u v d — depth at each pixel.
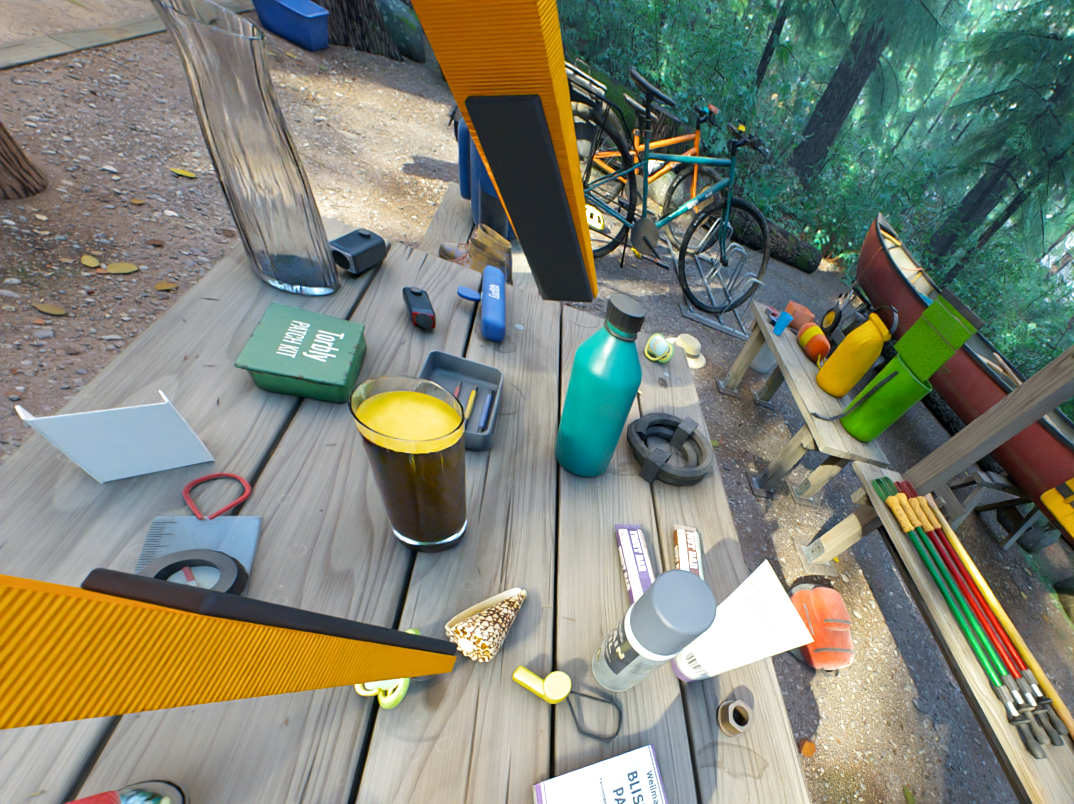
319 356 0.377
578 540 0.423
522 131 0.061
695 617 0.237
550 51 0.054
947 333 1.344
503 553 0.378
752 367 2.759
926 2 8.417
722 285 3.469
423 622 0.316
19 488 0.258
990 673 0.953
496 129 0.061
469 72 0.057
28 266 1.080
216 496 0.303
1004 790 1.562
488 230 1.120
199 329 0.372
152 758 0.220
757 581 0.287
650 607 0.235
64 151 1.335
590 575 0.405
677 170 5.156
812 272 5.288
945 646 1.363
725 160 2.279
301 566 0.301
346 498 0.344
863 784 1.301
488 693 0.308
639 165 2.220
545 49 0.053
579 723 0.324
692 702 0.376
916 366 1.446
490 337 0.530
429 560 0.345
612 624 0.385
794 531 1.917
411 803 0.255
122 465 0.278
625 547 0.424
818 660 1.413
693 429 0.570
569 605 0.377
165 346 0.349
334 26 2.762
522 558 0.383
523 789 0.284
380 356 0.446
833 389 1.829
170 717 0.232
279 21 2.436
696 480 0.545
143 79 1.712
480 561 0.364
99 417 0.251
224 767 0.230
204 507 0.296
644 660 0.270
